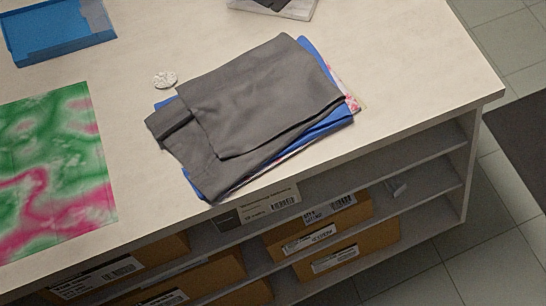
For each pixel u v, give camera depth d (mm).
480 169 2224
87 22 1356
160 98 1271
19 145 1203
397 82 1305
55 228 1108
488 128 2327
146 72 1309
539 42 2584
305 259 1718
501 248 2051
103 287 1337
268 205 1407
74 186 1154
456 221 1977
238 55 1340
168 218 1119
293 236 1558
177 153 1189
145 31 1374
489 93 1291
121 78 1298
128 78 1299
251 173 1167
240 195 1146
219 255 1469
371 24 1401
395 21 1407
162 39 1362
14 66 1311
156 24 1386
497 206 2139
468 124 1515
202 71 1313
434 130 1584
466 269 2007
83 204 1134
